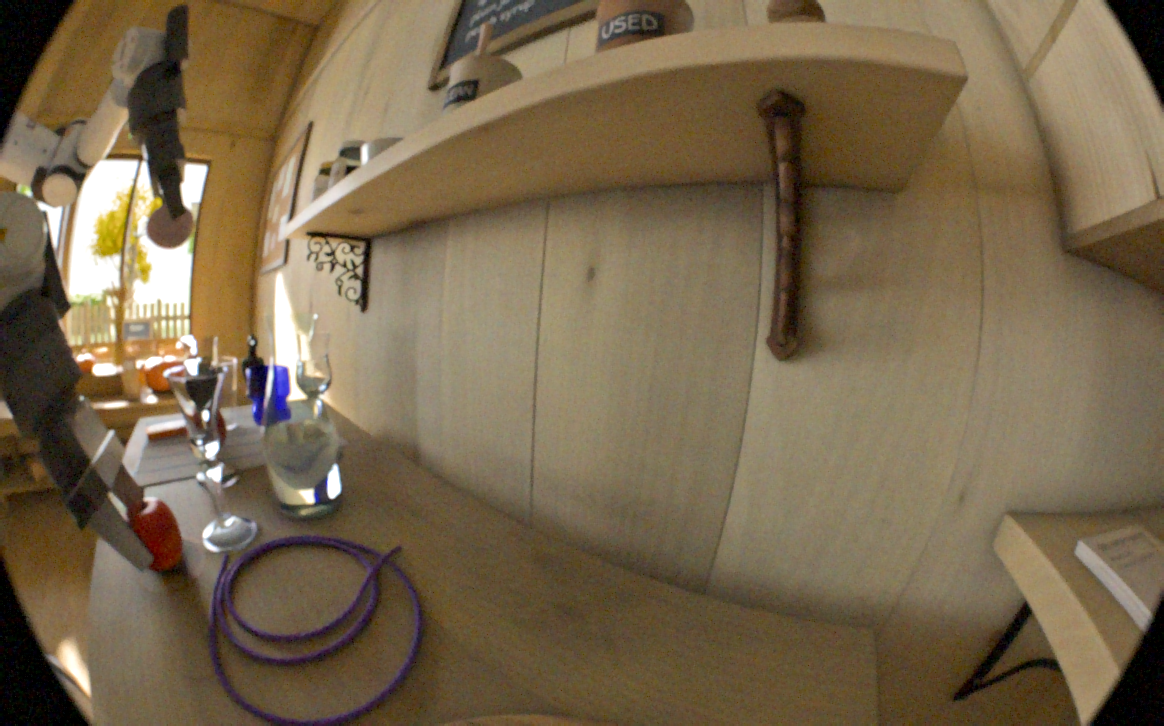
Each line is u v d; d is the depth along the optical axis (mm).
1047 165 99
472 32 436
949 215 178
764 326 274
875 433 226
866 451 230
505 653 177
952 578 170
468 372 461
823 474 250
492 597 230
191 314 1386
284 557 202
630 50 145
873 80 99
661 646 191
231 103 1211
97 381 629
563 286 375
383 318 586
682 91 155
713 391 300
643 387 334
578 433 375
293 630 137
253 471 311
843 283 237
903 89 94
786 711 119
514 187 340
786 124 140
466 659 166
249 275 1717
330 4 1301
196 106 977
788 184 146
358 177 308
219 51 922
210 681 59
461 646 176
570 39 351
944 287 188
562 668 170
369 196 346
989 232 157
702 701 140
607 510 362
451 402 486
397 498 350
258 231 1714
